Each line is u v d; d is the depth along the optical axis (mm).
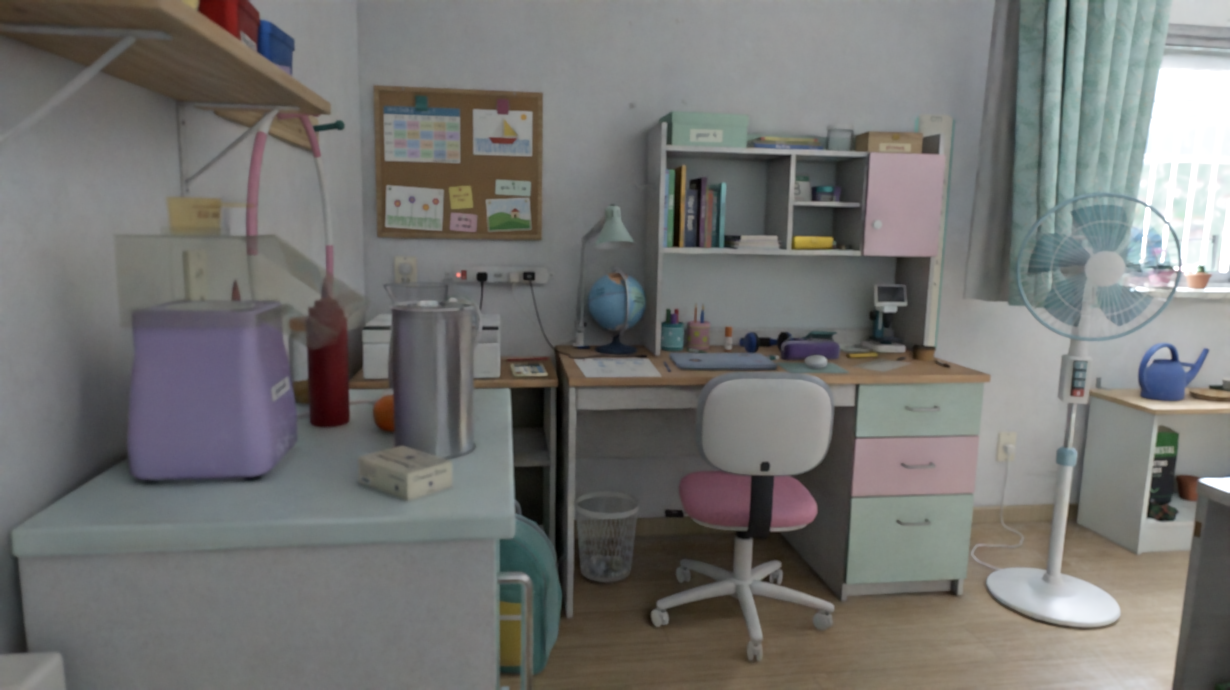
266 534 750
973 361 3032
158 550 738
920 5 2794
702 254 2792
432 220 2655
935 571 2464
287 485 851
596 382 2198
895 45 2803
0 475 741
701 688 1977
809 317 2884
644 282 2781
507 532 783
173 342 829
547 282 2755
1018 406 3089
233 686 776
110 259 948
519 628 1965
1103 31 2461
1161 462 3012
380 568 779
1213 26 2995
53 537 723
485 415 1177
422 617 792
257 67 884
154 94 1068
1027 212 2577
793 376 1965
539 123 2653
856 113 2820
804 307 2875
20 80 772
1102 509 3022
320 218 2031
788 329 2863
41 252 807
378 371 2285
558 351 2589
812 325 2890
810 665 2091
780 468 2018
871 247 2612
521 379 2351
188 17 690
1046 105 2489
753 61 2740
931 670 2079
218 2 934
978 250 2816
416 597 788
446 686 807
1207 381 3193
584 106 2683
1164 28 2499
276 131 1578
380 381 2281
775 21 2730
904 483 2402
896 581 2449
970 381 2360
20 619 771
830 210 2834
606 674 2031
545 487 2675
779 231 2661
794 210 2815
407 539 770
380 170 2607
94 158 911
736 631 2260
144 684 763
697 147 2502
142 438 829
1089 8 2499
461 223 2669
